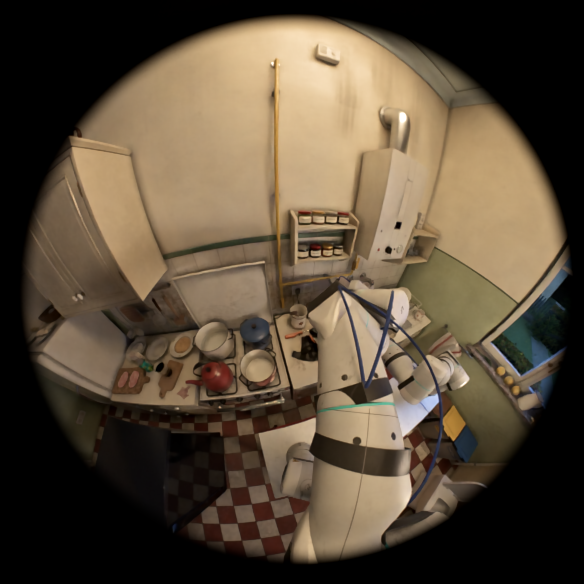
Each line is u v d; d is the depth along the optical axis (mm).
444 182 660
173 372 664
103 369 421
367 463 60
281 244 788
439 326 982
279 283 899
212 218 586
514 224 281
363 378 122
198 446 538
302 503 447
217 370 631
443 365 296
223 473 579
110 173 184
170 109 202
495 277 476
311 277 1012
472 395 553
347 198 712
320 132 447
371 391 113
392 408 103
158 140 267
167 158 335
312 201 680
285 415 1129
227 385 651
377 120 415
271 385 743
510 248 343
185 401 552
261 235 726
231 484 531
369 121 420
